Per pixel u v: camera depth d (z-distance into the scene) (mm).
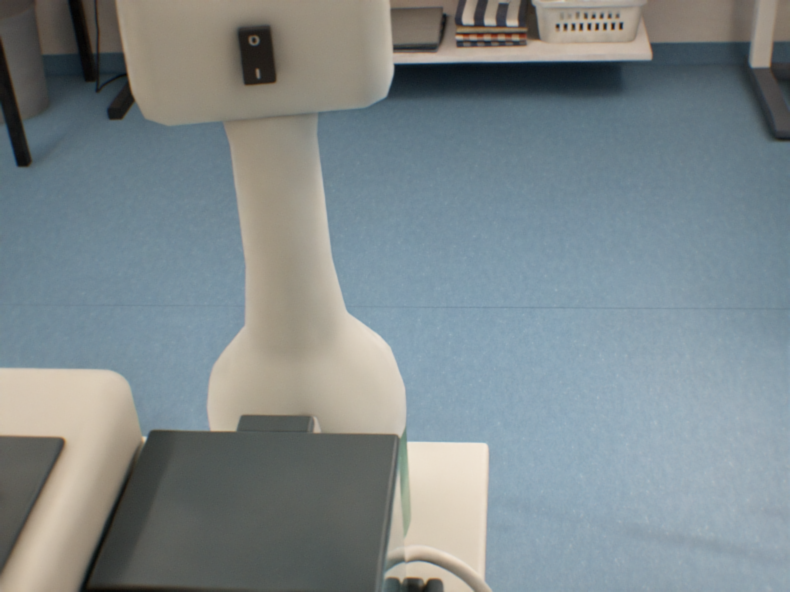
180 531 383
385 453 411
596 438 1823
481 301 2170
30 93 2987
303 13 401
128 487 403
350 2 401
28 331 2166
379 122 2872
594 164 2618
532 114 2864
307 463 409
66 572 361
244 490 399
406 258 2315
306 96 418
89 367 2058
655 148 2671
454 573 506
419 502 589
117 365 2059
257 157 447
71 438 391
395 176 2620
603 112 2853
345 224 2445
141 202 2581
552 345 2040
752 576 1562
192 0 397
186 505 394
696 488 1714
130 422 422
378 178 2616
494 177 2590
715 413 1858
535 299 2166
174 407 1947
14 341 2140
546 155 2669
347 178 2624
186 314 2186
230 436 424
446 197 2523
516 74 3085
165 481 405
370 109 2941
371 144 2768
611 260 2268
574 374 1966
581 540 1638
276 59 408
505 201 2493
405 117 2889
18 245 2447
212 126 2907
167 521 388
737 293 2146
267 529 382
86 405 406
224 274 2301
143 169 2722
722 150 2646
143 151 2806
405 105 2951
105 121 2973
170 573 368
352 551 372
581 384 1941
